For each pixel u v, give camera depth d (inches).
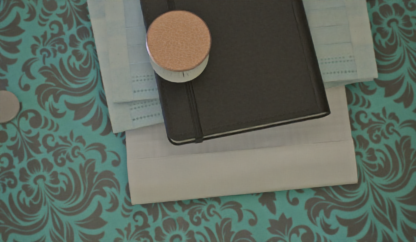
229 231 20.42
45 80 21.44
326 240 20.33
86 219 20.54
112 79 20.35
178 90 19.57
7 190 20.74
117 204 20.62
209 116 19.43
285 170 20.17
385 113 21.11
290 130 20.49
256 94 19.59
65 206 20.62
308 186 20.29
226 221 20.48
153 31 18.83
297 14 20.11
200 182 20.16
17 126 21.15
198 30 18.86
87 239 20.41
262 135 20.46
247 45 19.89
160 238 20.39
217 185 20.19
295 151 20.25
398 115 21.09
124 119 20.34
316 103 19.57
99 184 20.75
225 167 20.18
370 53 20.61
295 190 20.65
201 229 20.44
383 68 21.40
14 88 21.40
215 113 19.45
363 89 21.27
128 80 20.35
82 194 20.69
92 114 21.20
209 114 19.44
